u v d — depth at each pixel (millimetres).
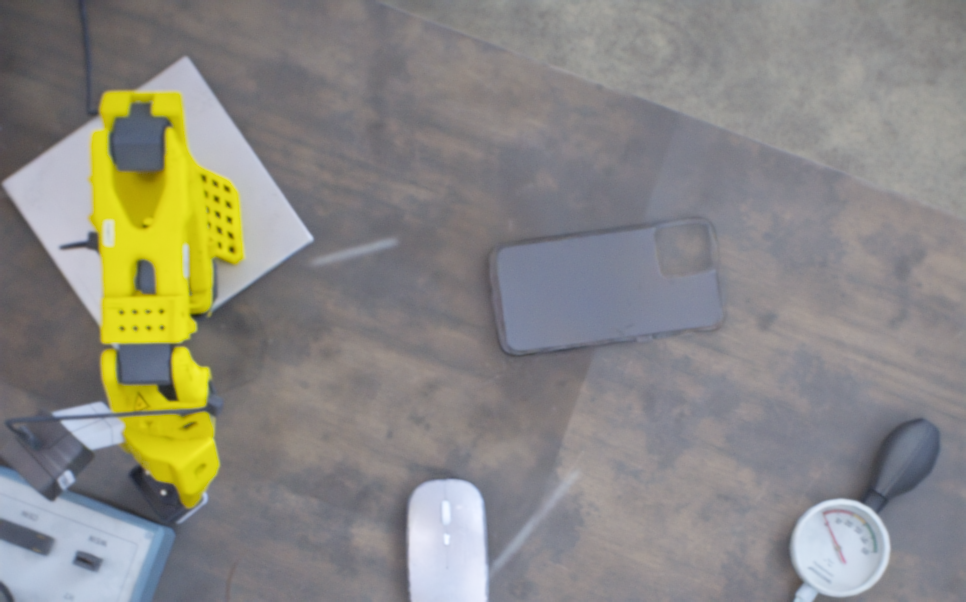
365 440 1654
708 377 1657
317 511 1651
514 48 2536
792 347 1658
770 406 1656
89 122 1656
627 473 1653
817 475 1653
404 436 1654
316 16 1668
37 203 1652
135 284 1523
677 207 1662
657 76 2535
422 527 1629
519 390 1656
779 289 1660
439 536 1626
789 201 1663
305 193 1662
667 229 1661
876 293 1660
